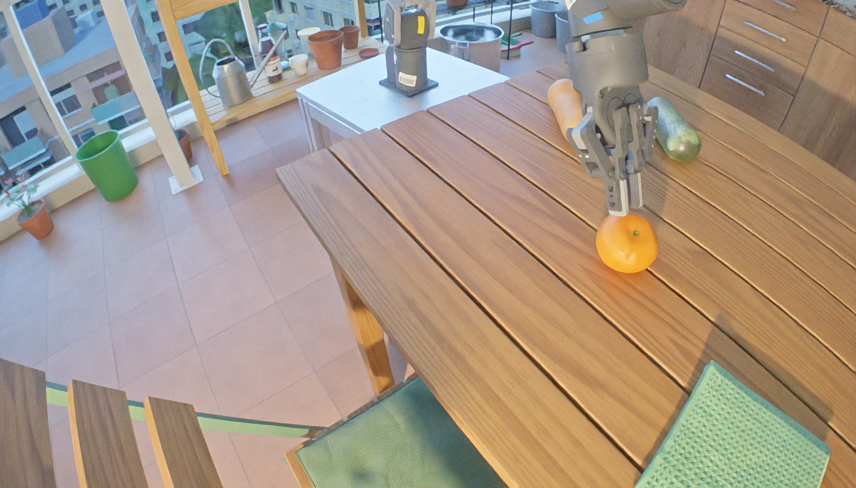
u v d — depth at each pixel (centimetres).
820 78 130.9
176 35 133.7
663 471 28.1
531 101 69.2
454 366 36.5
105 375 111.5
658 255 44.7
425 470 53.0
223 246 150.5
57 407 101.9
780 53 141.7
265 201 167.7
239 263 144.4
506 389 34.8
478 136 61.6
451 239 47.2
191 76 146.8
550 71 78.1
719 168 56.3
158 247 151.0
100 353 117.0
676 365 35.3
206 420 45.1
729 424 29.7
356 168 56.8
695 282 41.8
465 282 43.0
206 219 161.4
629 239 40.3
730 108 70.1
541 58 263.1
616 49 32.9
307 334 124.1
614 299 40.9
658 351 36.5
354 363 117.3
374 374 92.6
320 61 189.8
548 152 58.6
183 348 119.8
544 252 45.5
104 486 25.8
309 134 90.8
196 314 128.9
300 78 189.0
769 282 41.2
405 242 47.0
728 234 46.7
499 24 289.0
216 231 156.3
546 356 36.9
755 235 46.8
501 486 51.4
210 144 168.9
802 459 26.3
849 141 130.3
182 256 147.4
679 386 34.5
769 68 146.2
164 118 155.5
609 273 43.2
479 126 63.5
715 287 41.2
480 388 35.0
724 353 35.7
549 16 277.0
